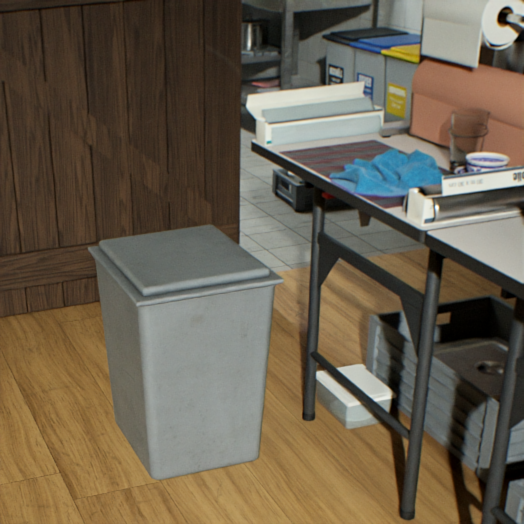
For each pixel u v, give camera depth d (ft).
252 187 15.598
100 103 10.568
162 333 7.513
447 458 8.307
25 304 11.392
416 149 6.838
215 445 8.208
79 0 9.965
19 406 9.521
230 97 10.954
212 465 8.306
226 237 8.235
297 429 8.860
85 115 10.529
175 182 11.176
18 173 10.668
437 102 7.400
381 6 16.311
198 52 10.621
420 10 15.616
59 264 11.223
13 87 10.180
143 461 8.376
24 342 10.829
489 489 6.407
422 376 6.966
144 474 8.331
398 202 6.411
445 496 7.818
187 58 10.616
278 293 11.688
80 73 10.364
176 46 10.523
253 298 7.593
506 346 8.946
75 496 8.091
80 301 11.579
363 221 7.375
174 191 11.223
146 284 7.390
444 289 11.537
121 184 11.056
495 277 5.321
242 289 7.491
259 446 8.381
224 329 7.658
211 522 7.671
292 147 7.805
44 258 11.137
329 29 18.448
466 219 6.049
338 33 15.855
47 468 8.497
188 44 10.550
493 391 8.241
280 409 9.201
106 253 8.150
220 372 7.852
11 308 11.365
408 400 8.865
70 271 11.301
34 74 10.180
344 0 16.233
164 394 7.801
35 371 10.178
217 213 11.504
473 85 6.985
